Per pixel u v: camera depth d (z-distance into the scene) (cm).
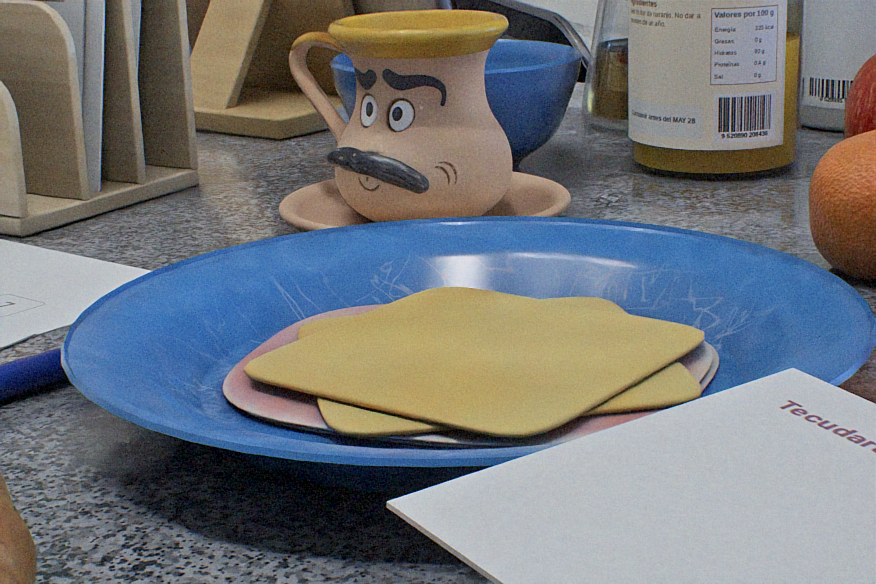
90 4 63.2
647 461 30.0
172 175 66.9
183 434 32.9
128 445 38.7
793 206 60.9
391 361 40.4
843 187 49.2
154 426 33.5
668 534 27.4
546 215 55.4
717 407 32.4
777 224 58.2
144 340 41.0
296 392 39.7
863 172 48.9
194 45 89.0
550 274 48.3
